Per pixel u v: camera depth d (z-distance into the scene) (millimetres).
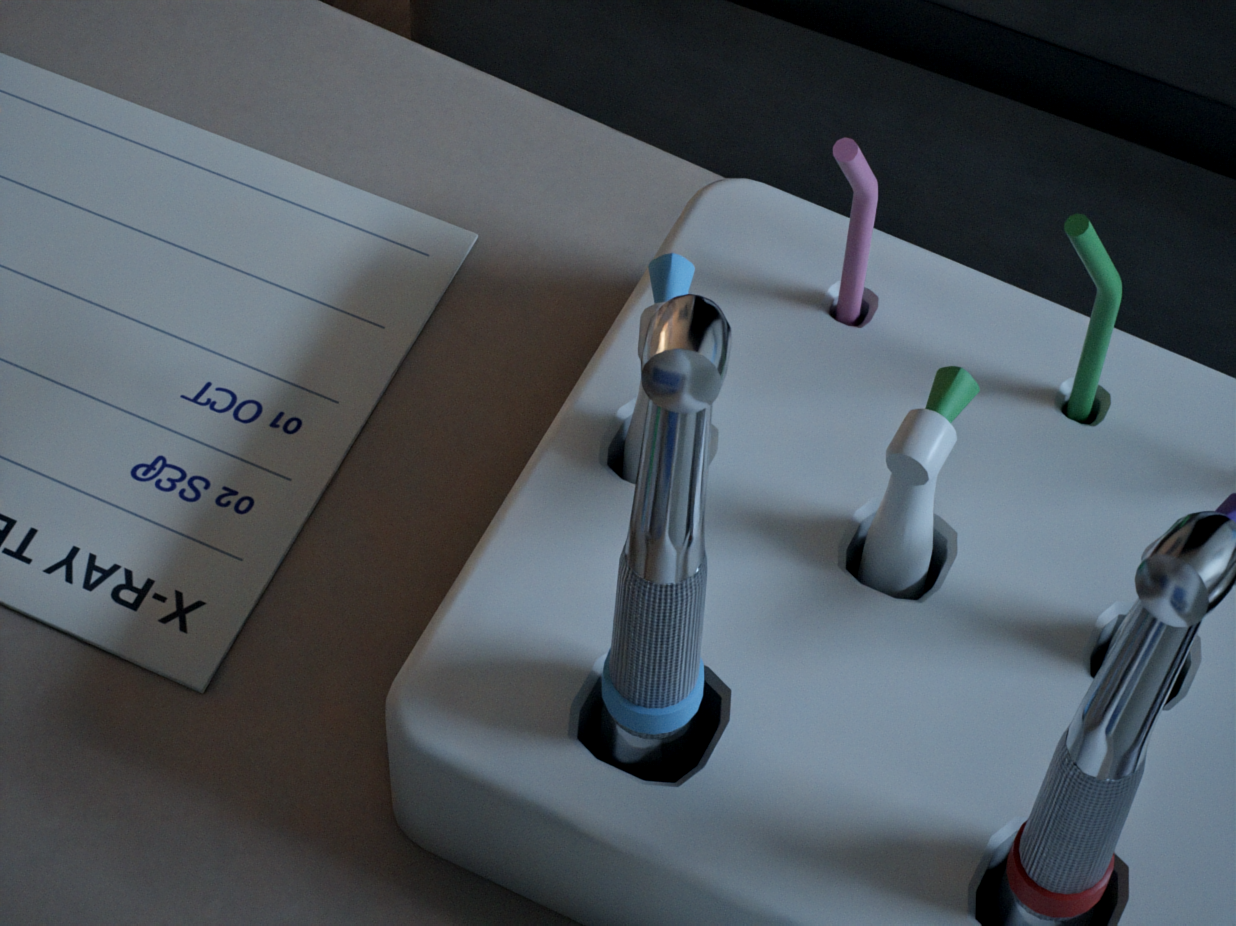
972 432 472
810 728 442
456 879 466
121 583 493
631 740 437
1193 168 891
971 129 921
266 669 486
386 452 510
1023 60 877
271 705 483
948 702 445
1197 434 473
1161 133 874
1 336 521
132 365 518
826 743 441
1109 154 903
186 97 553
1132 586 457
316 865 467
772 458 469
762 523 462
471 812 447
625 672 423
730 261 490
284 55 559
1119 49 864
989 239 960
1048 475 468
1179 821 435
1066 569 459
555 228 538
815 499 465
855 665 449
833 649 450
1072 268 954
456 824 453
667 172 546
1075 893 413
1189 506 466
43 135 546
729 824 433
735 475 467
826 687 446
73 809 471
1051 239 947
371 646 489
